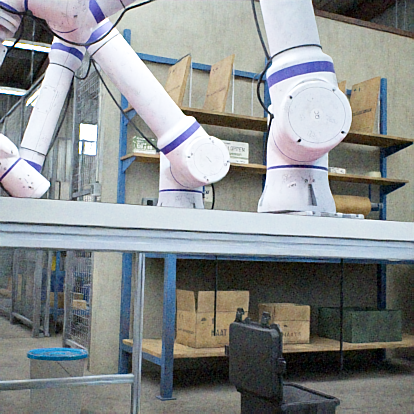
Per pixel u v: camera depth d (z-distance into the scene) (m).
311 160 1.561
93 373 3.962
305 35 1.454
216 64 4.329
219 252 0.974
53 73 2.127
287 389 3.079
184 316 3.779
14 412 2.973
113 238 0.911
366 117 4.682
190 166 2.079
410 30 10.677
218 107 4.124
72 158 4.745
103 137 4.082
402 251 1.141
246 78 4.573
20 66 14.008
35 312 5.584
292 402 2.803
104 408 3.099
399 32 5.241
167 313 3.365
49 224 0.867
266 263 4.552
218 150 2.118
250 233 0.990
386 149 5.027
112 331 4.021
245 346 2.901
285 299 4.603
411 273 5.148
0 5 1.463
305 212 1.486
